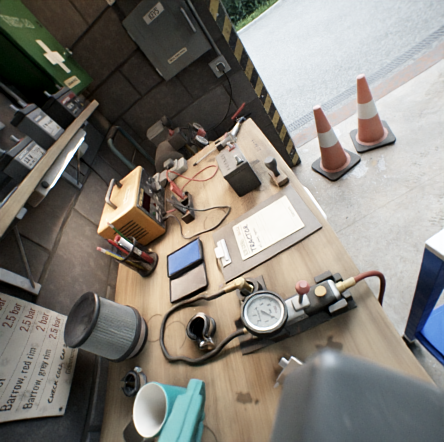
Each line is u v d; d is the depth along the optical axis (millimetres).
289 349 365
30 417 392
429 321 662
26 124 511
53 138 548
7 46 697
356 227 1212
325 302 346
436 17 1786
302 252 455
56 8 926
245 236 552
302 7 4160
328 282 360
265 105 1389
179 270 597
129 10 964
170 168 908
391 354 283
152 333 548
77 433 438
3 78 743
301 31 3393
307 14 3738
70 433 429
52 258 603
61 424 425
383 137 1384
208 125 1432
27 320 462
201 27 1043
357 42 2270
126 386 479
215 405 373
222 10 1015
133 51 1078
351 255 1148
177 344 492
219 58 1137
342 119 1726
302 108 2119
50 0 910
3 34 686
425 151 1197
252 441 312
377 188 1257
